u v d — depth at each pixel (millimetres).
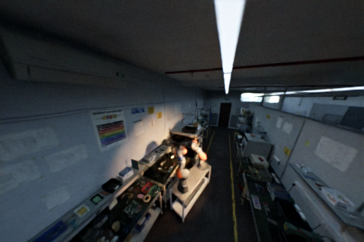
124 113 1550
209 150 4396
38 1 509
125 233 1176
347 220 844
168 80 2558
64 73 814
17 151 764
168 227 1794
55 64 757
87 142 1164
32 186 849
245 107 6853
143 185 1808
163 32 739
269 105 6307
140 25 670
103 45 957
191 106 4587
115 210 1407
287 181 1848
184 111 3867
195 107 5229
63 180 1020
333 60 976
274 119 2644
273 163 2393
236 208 2128
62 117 953
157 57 1231
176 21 627
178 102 3271
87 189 1225
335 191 1029
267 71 1773
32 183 847
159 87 2259
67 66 814
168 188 2340
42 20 643
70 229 940
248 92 6545
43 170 892
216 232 1743
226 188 2589
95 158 1262
